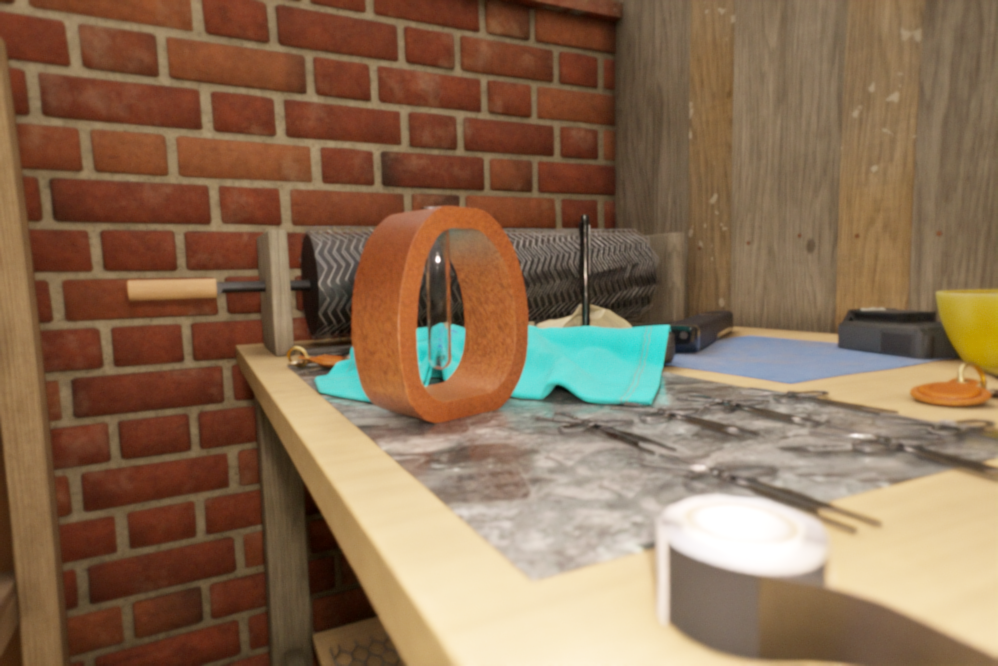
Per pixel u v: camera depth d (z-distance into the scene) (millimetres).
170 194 1002
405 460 340
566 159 1328
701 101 1141
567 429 382
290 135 1076
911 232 835
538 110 1286
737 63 1059
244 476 1085
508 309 471
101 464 994
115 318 985
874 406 445
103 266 974
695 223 1171
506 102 1249
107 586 1008
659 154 1247
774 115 1008
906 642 147
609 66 1354
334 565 1173
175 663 1062
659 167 1249
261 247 898
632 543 229
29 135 919
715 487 277
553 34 1284
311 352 795
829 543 228
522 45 1259
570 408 459
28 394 852
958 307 597
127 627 1030
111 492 1001
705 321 785
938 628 138
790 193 986
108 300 977
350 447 373
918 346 649
